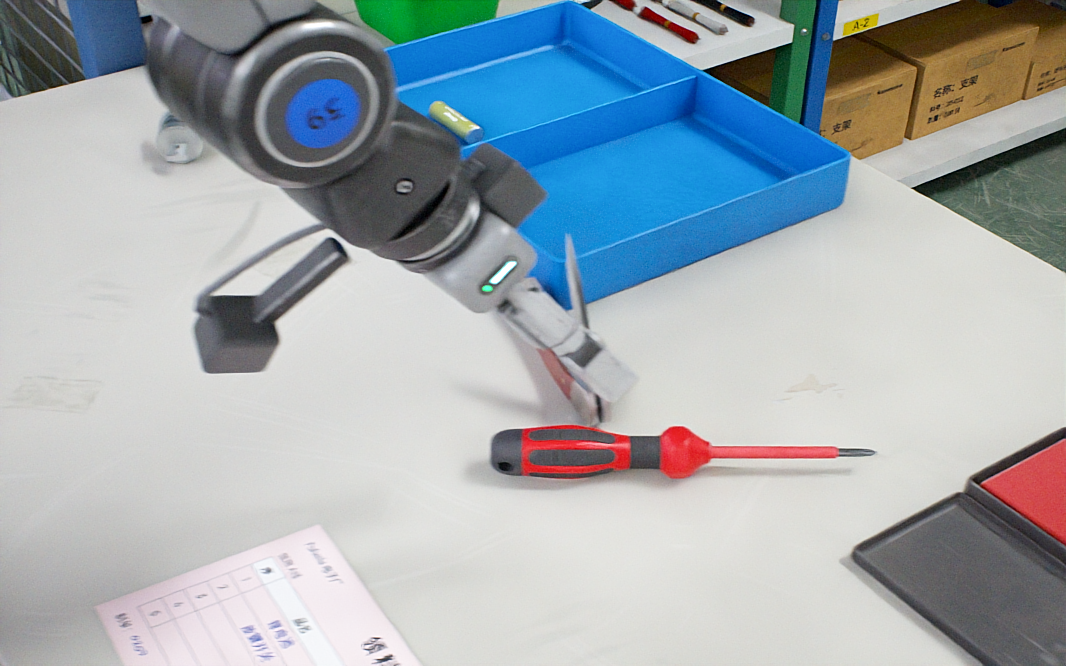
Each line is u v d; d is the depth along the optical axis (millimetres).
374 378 760
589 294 808
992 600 631
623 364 581
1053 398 749
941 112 2510
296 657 605
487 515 676
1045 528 653
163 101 447
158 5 387
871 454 693
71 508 679
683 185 914
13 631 617
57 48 1184
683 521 674
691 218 821
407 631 618
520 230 870
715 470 702
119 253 855
